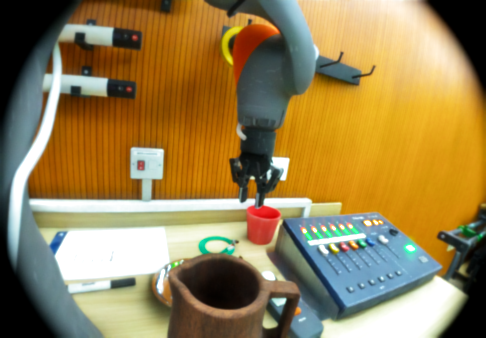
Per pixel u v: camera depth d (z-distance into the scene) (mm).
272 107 403
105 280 425
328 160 894
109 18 495
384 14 795
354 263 496
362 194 1037
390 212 1178
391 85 912
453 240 643
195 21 574
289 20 308
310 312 396
